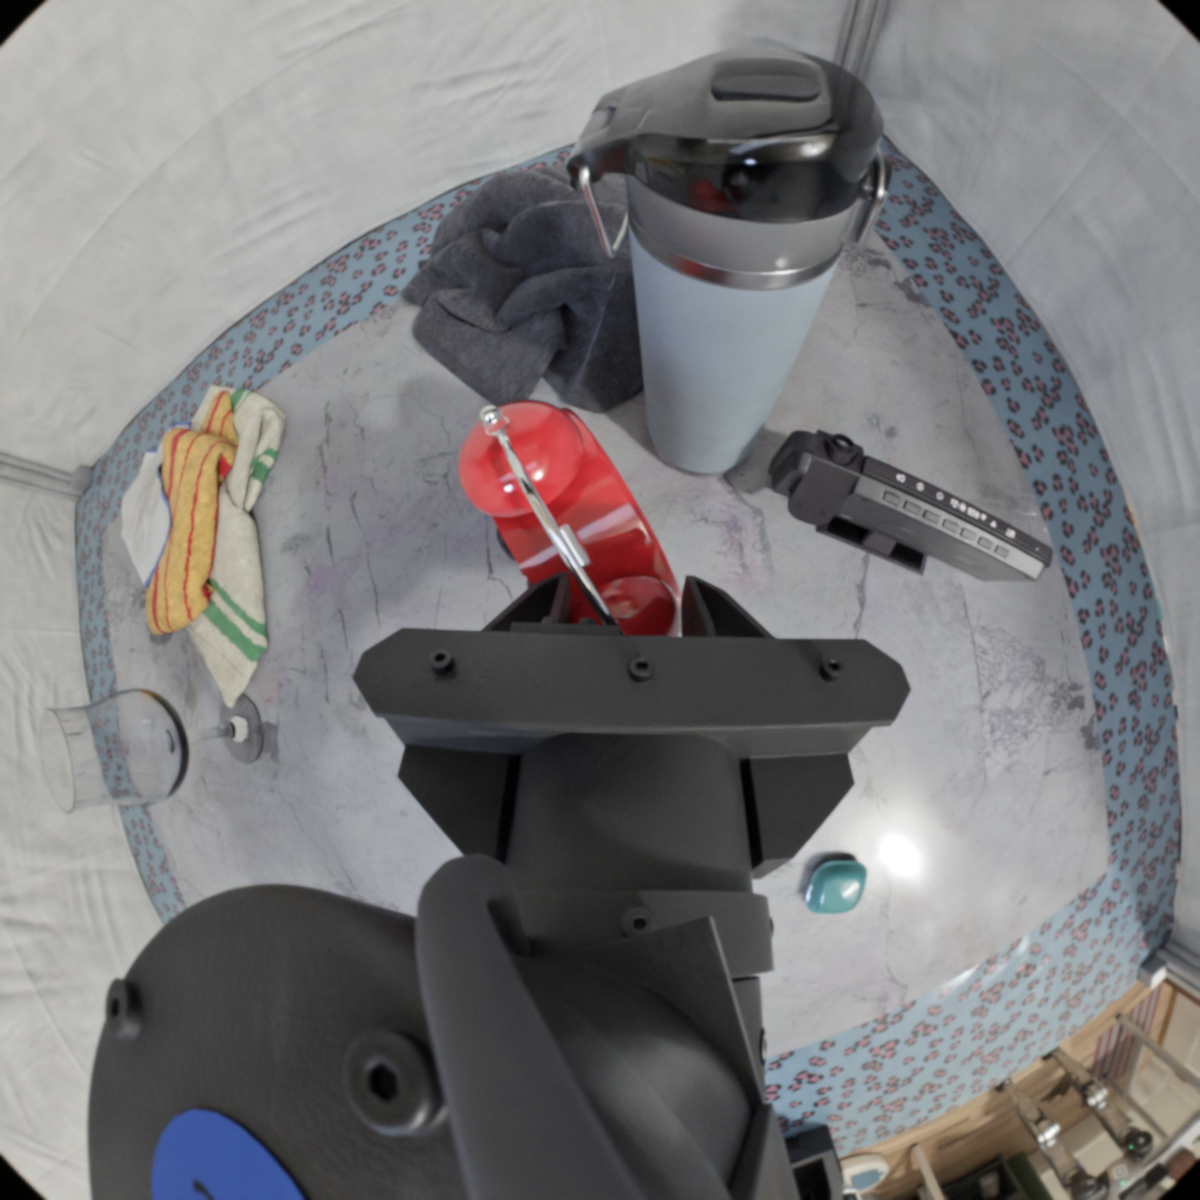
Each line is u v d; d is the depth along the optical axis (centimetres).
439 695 8.1
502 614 13.8
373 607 35.0
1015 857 26.8
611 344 30.4
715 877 7.7
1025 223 24.4
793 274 11.9
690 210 10.2
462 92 26.9
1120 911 23.6
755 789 10.1
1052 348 29.2
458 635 9.1
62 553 40.8
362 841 33.8
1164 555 24.1
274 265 36.6
